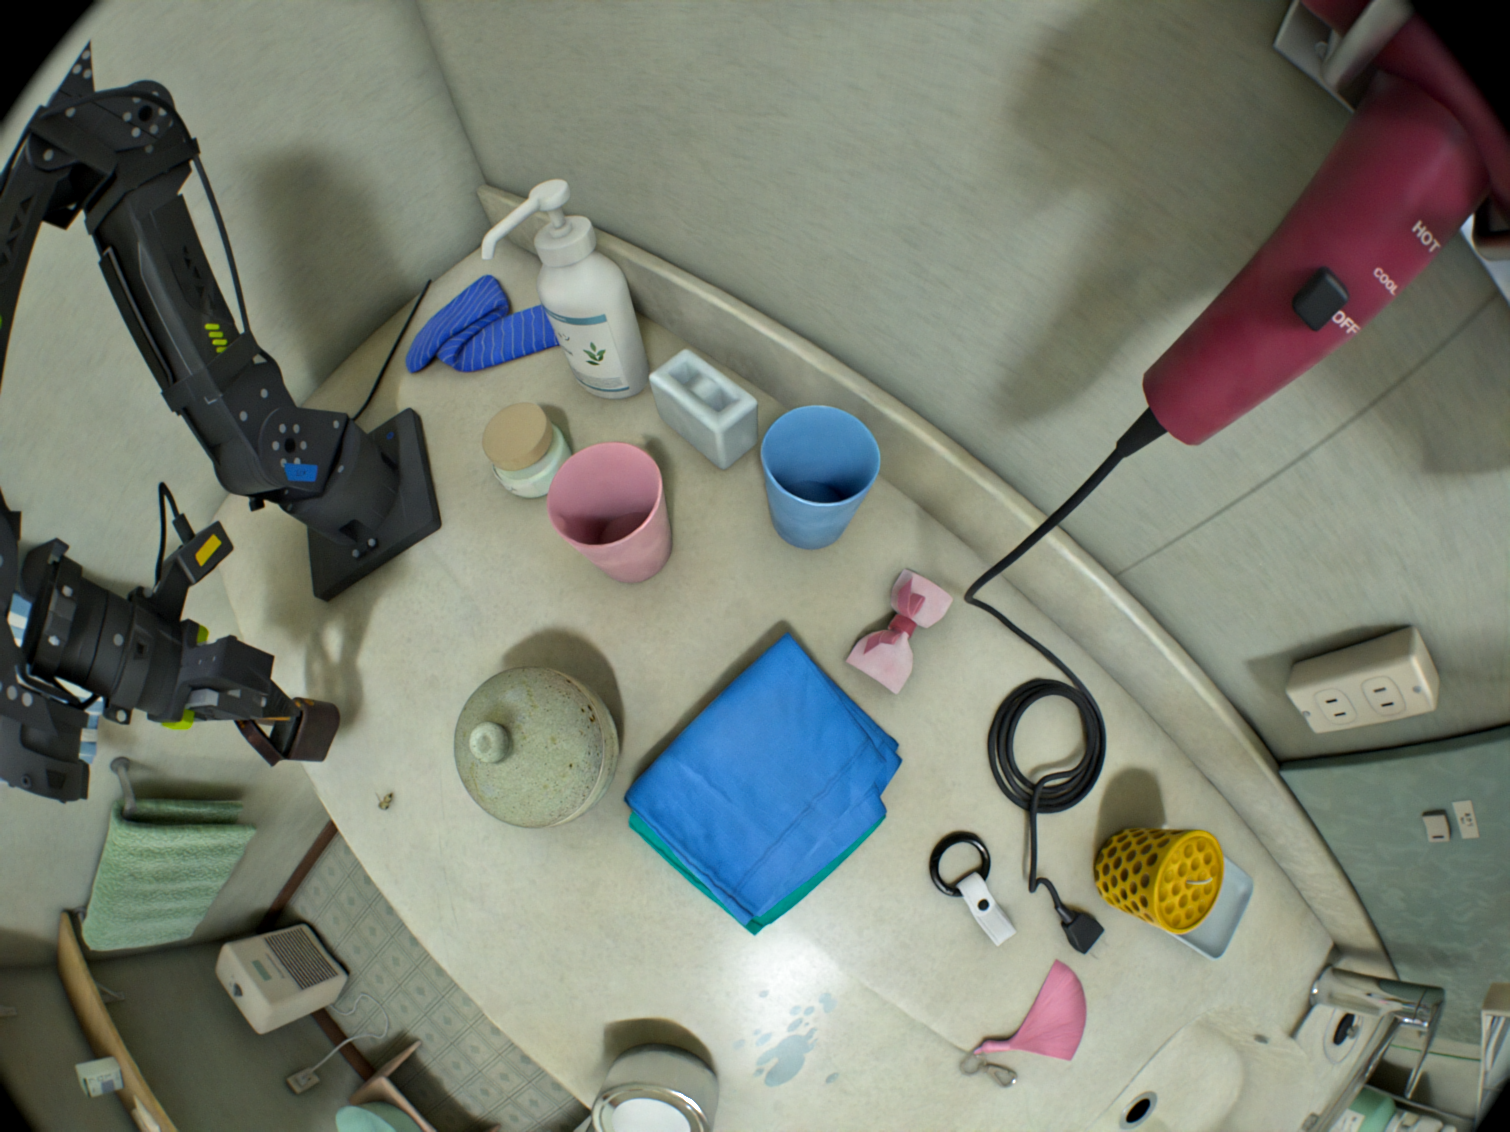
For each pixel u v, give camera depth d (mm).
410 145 330
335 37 170
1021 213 166
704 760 312
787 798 305
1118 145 110
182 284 137
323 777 328
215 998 570
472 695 274
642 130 257
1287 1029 226
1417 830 128
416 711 345
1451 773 97
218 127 151
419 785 329
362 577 375
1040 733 335
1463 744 88
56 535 204
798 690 320
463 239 475
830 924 303
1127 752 328
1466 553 72
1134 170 114
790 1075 270
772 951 299
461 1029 887
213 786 584
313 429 282
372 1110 576
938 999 284
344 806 322
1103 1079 248
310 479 286
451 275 483
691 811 302
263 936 754
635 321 354
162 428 292
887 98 156
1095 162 123
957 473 317
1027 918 298
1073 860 308
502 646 358
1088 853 308
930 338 266
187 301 145
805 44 149
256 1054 549
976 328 237
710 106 213
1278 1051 243
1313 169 58
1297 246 58
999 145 145
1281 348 79
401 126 305
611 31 186
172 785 489
